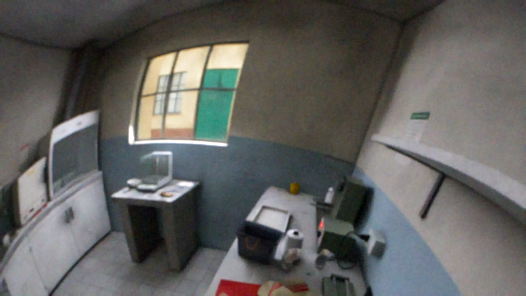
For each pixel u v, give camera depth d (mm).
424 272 620
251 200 2010
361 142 1576
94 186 1533
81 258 1697
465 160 191
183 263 2044
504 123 263
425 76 590
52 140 493
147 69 905
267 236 976
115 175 1674
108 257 1857
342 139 1572
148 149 1547
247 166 1768
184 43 754
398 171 884
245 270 917
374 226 1092
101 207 1789
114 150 1458
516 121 217
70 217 1307
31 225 701
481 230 403
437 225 580
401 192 838
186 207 1778
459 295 458
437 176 588
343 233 1084
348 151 1644
